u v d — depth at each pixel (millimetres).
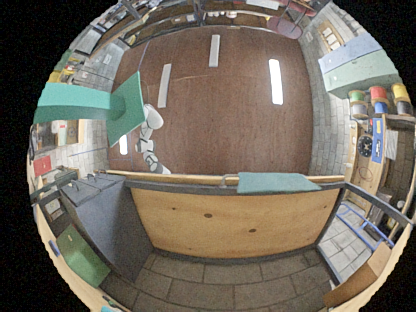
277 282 427
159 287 348
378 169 582
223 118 2327
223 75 2064
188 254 642
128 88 371
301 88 2068
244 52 1862
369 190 740
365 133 791
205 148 2488
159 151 2499
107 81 1592
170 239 602
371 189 699
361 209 835
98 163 2076
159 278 418
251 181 351
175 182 498
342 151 1438
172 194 514
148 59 1798
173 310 210
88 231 168
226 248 612
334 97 1359
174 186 460
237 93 2181
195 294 364
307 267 469
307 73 1914
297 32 332
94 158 1898
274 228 570
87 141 1550
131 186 466
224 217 544
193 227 565
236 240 590
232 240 590
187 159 2549
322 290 216
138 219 546
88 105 167
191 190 463
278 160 2547
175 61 1907
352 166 1082
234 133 2407
